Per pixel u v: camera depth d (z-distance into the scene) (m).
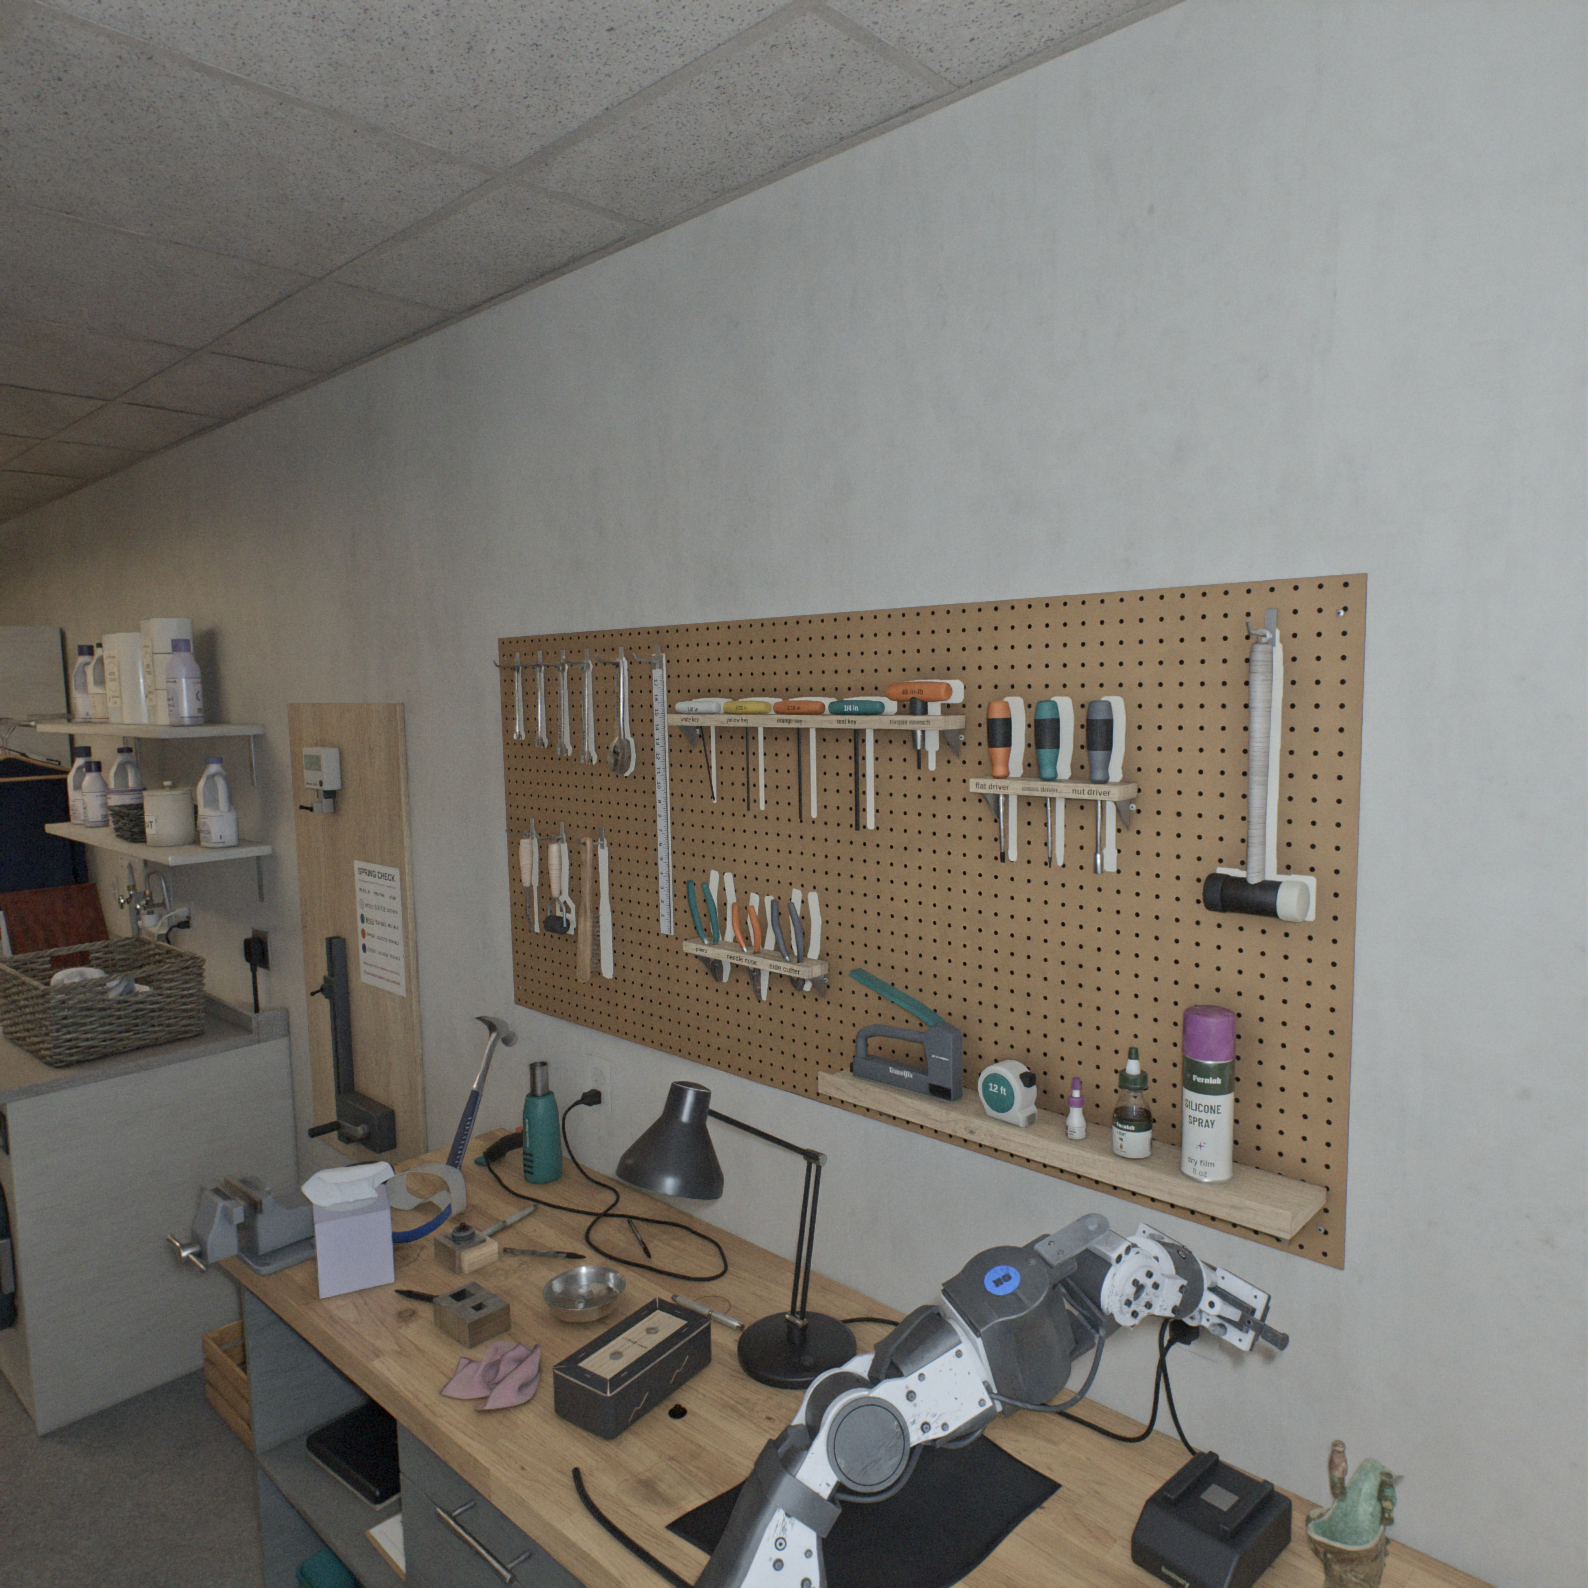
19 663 4.270
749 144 1.584
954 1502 1.299
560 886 2.179
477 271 2.049
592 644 2.066
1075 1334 0.840
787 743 1.750
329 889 2.919
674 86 1.421
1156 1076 1.374
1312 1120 1.250
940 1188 1.648
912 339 1.550
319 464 2.792
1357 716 1.182
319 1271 1.757
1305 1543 1.231
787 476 1.731
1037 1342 0.789
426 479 2.453
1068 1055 1.456
